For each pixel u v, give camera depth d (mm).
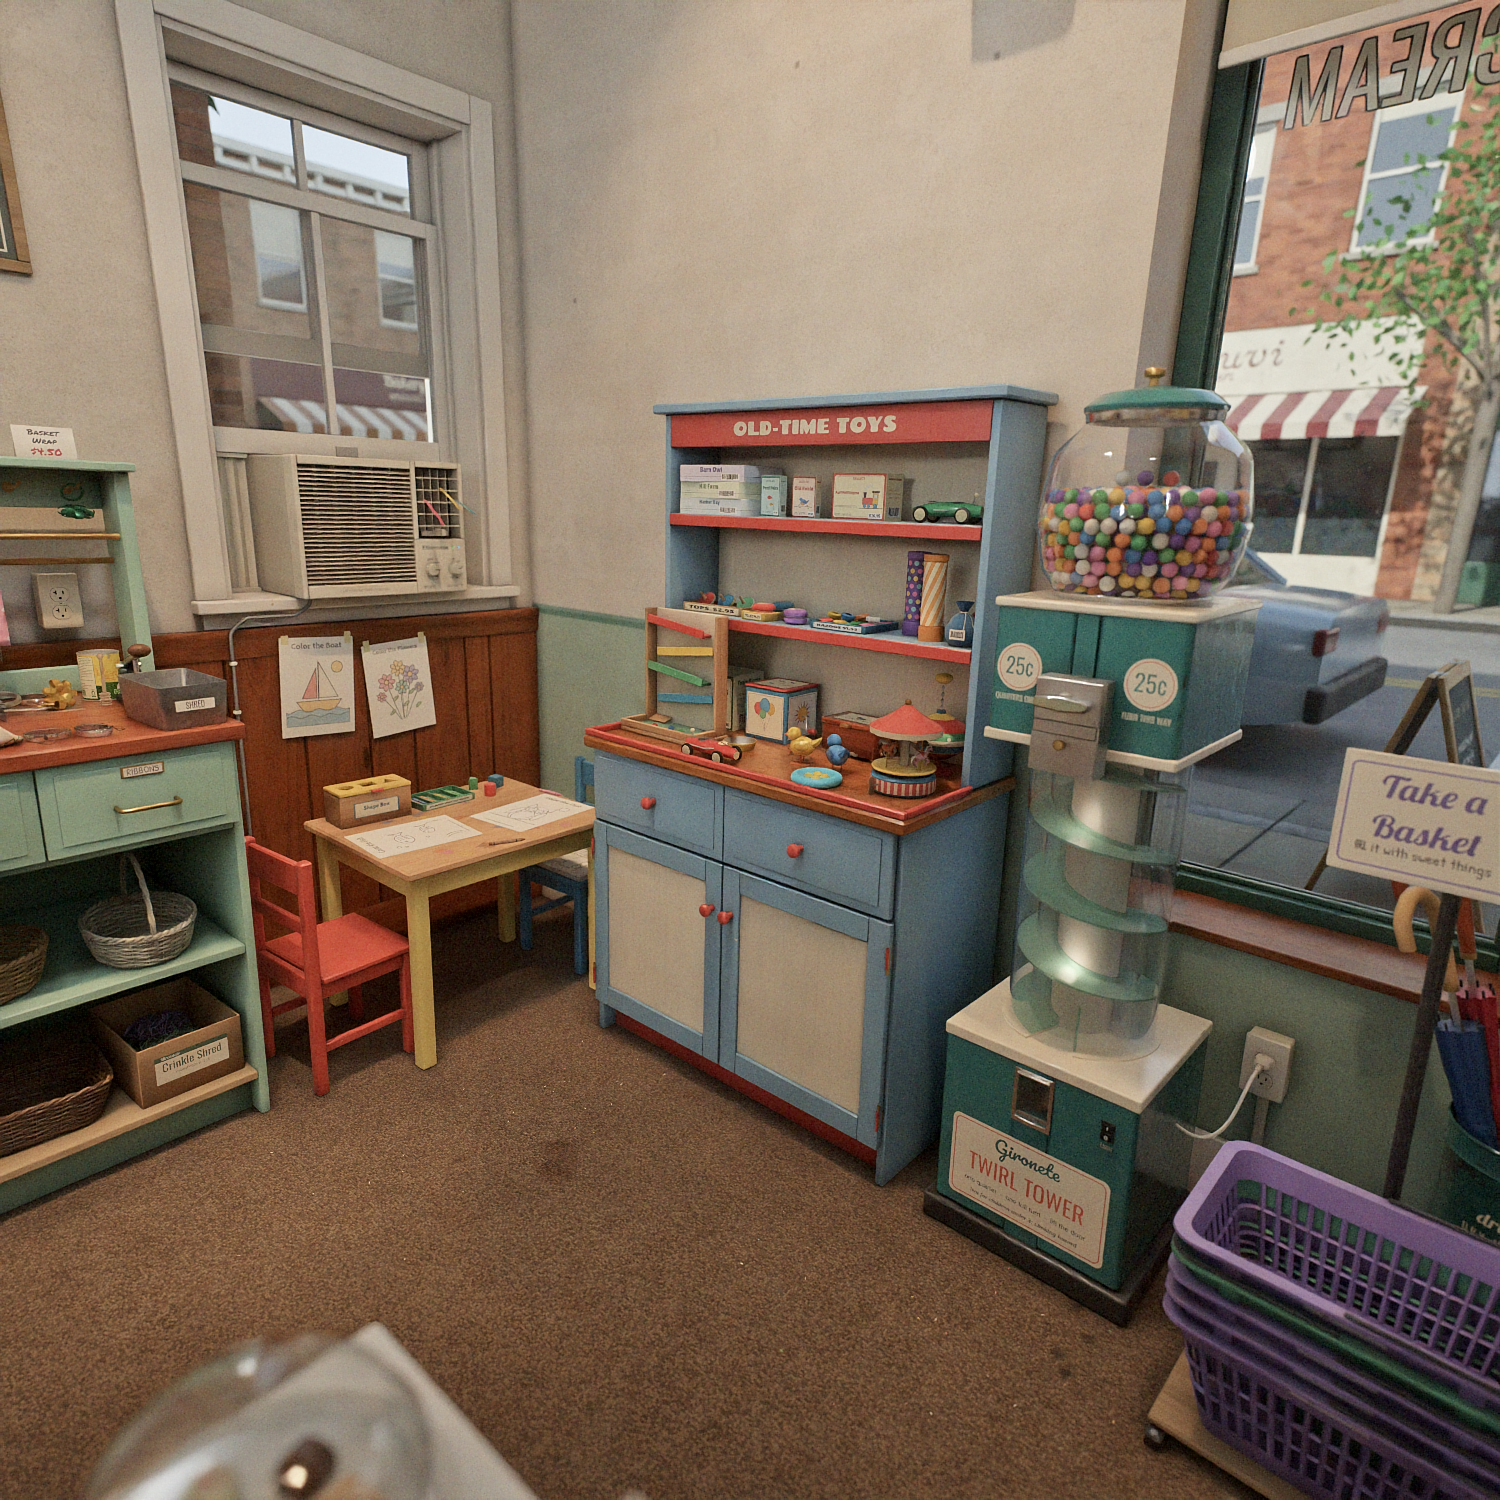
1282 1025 1881
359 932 2468
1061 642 1601
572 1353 1635
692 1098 2312
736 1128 2208
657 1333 1676
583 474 2947
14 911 2271
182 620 2461
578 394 2902
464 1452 615
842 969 1991
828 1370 1616
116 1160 2062
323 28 2471
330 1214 1930
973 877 2094
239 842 2075
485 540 3048
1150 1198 1780
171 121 2270
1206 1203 1493
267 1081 2222
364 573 2685
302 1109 2246
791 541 2425
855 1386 1590
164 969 2018
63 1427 1511
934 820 1890
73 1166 2004
